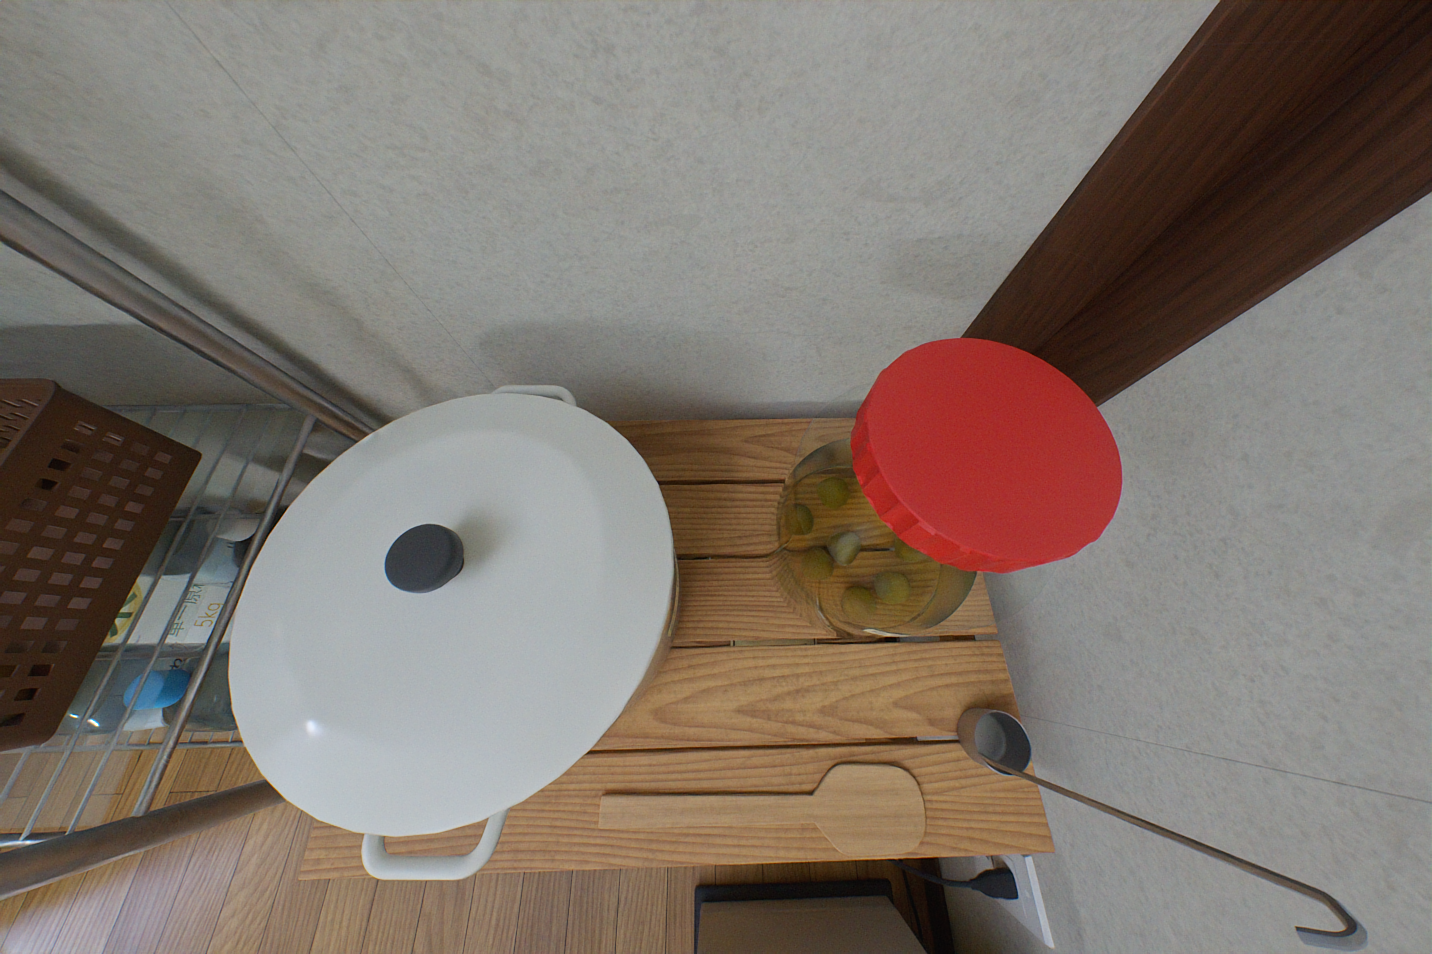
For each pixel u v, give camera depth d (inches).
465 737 8.42
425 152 9.88
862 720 14.44
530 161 10.11
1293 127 9.15
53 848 10.28
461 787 8.30
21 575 14.32
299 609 9.32
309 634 9.11
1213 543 11.03
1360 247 8.46
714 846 13.01
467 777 8.33
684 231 11.88
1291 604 9.55
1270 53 8.27
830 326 15.52
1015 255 12.86
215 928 25.20
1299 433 9.38
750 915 24.13
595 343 16.09
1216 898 11.07
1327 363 8.94
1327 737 9.01
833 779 13.56
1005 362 8.44
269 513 15.56
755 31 8.07
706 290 13.84
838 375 18.32
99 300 13.67
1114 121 9.60
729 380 18.49
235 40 8.03
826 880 26.53
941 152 10.13
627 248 12.34
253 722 8.75
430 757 8.32
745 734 14.22
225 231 11.58
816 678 14.94
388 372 17.44
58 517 12.62
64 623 13.73
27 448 12.00
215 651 13.80
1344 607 8.74
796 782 13.71
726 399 19.88
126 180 10.30
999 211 11.54
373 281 13.22
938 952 24.84
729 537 16.96
